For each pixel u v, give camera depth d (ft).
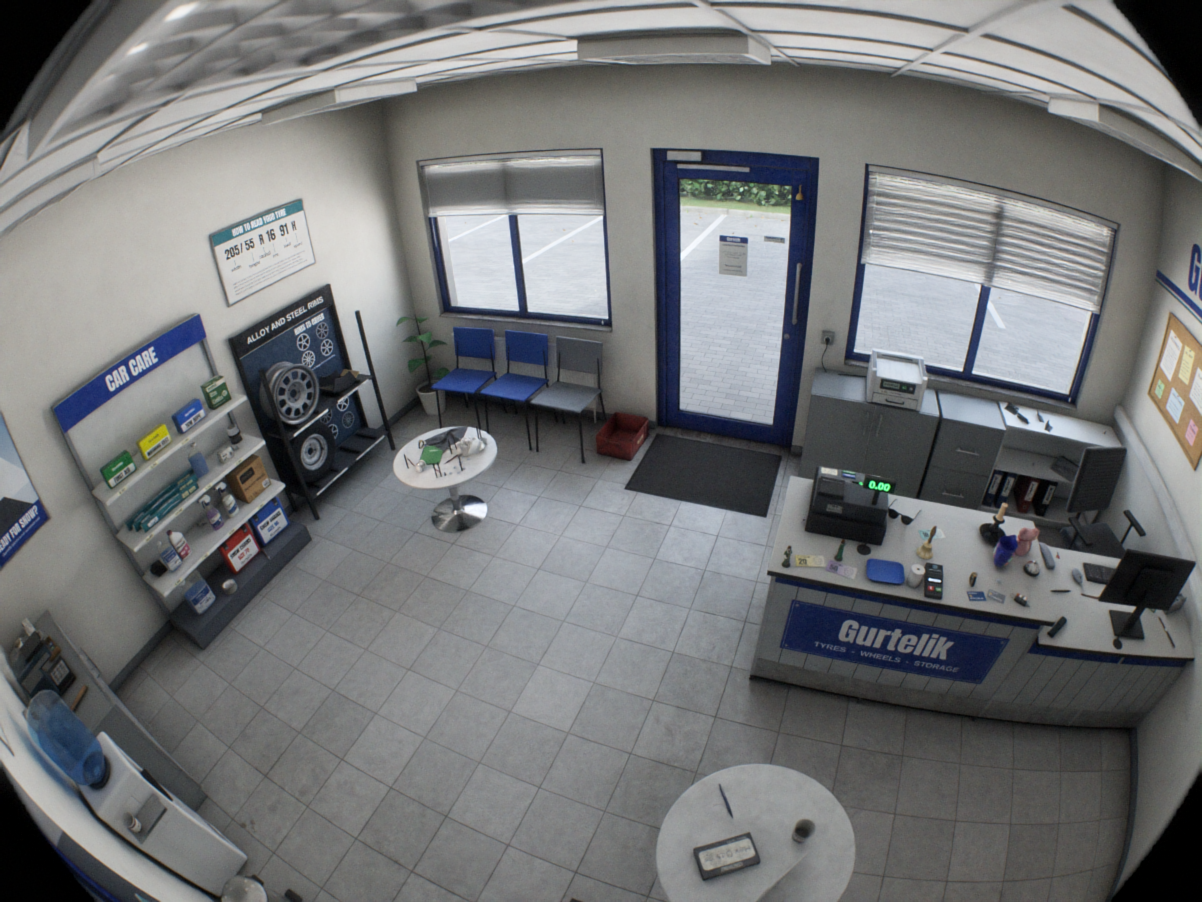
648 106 11.517
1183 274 6.979
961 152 9.406
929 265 11.090
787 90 10.219
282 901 5.605
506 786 8.106
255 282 11.567
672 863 5.025
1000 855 5.894
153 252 8.887
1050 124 8.079
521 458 15.501
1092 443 10.126
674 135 11.700
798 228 12.010
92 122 1.539
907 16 2.853
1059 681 6.852
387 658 10.236
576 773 8.282
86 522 8.340
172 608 10.501
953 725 8.123
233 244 10.717
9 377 6.216
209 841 5.800
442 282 16.573
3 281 5.584
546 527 13.194
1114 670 6.270
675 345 14.879
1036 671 6.947
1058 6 1.222
